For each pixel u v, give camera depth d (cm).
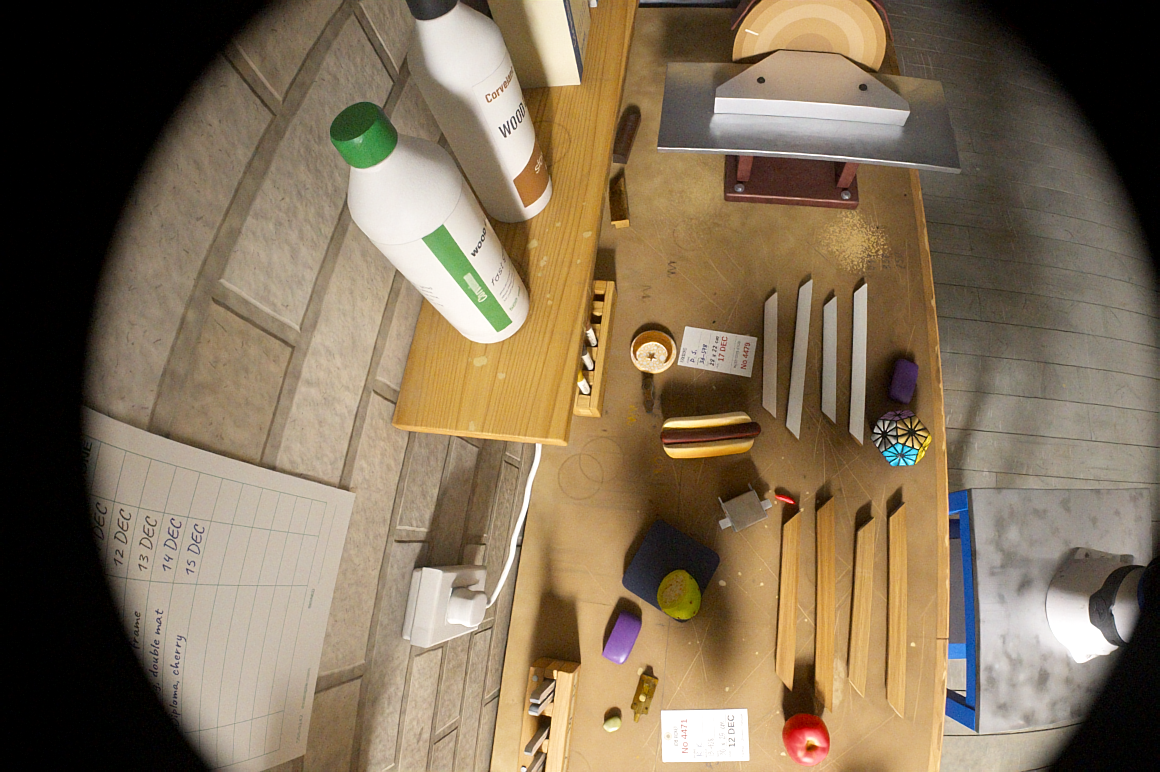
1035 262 166.9
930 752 58.9
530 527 73.0
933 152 66.9
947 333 162.9
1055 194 174.3
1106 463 144.4
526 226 42.7
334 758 32.6
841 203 81.4
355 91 29.8
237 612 24.3
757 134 70.4
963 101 191.2
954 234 173.3
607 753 63.3
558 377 38.4
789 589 65.6
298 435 28.9
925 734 59.6
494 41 28.5
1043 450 148.4
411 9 25.5
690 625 67.0
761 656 65.0
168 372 19.8
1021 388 154.8
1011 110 188.1
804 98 68.0
